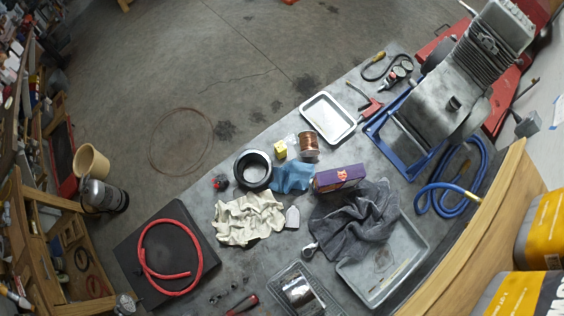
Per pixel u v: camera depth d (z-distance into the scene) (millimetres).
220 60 2011
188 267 582
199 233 633
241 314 588
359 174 587
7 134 773
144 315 1305
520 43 311
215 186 683
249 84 1910
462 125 516
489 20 352
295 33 2109
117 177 1660
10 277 531
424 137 582
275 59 1996
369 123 758
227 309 592
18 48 1012
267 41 2076
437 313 161
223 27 2169
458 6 2447
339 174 588
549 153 379
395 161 728
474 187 680
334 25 2152
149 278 556
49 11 2778
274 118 1800
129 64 2068
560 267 99
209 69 1979
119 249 592
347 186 676
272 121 1791
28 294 527
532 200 187
